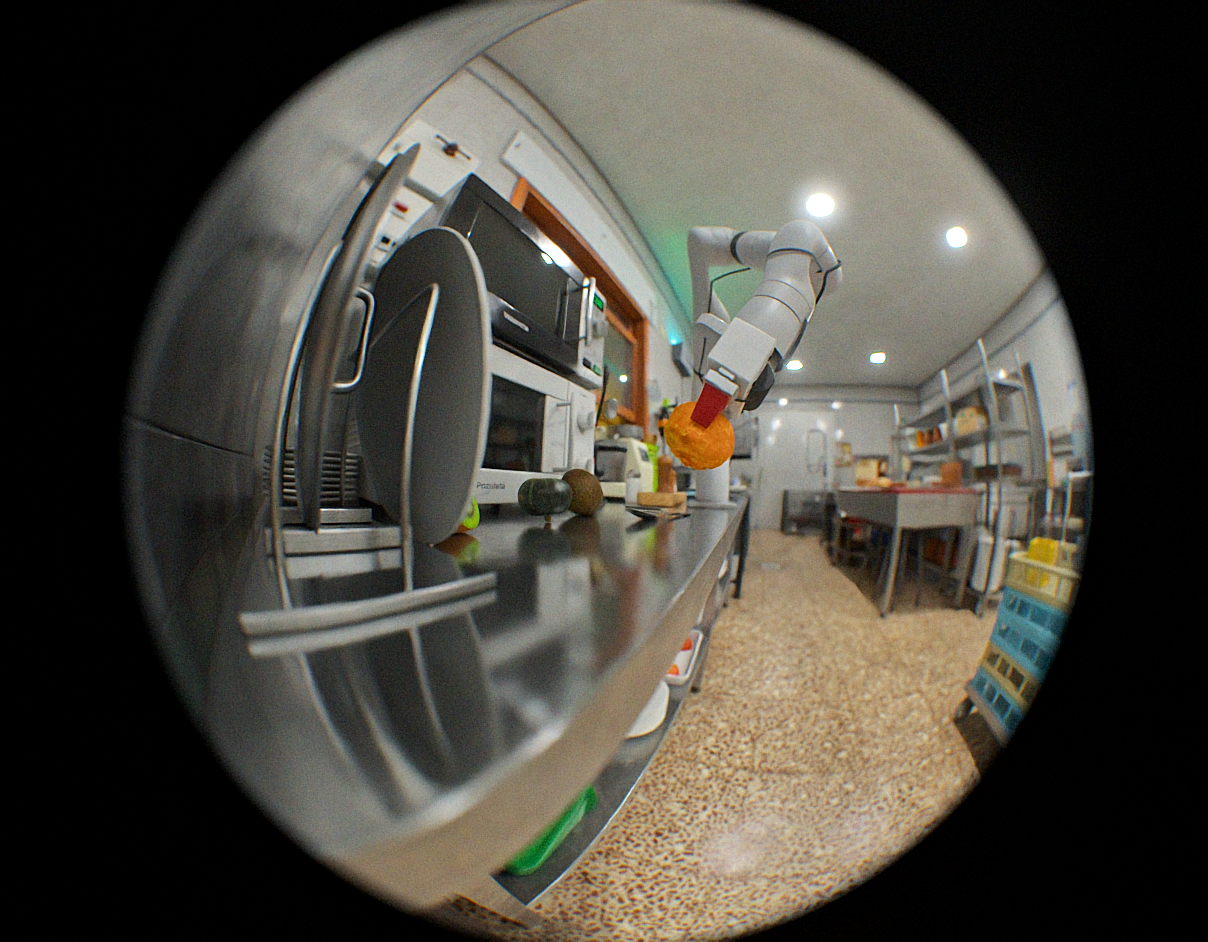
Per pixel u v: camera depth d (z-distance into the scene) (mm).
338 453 270
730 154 1143
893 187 710
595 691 63
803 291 225
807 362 4422
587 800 274
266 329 185
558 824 209
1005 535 1317
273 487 66
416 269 166
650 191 1663
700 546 253
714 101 705
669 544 263
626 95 763
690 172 1404
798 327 238
